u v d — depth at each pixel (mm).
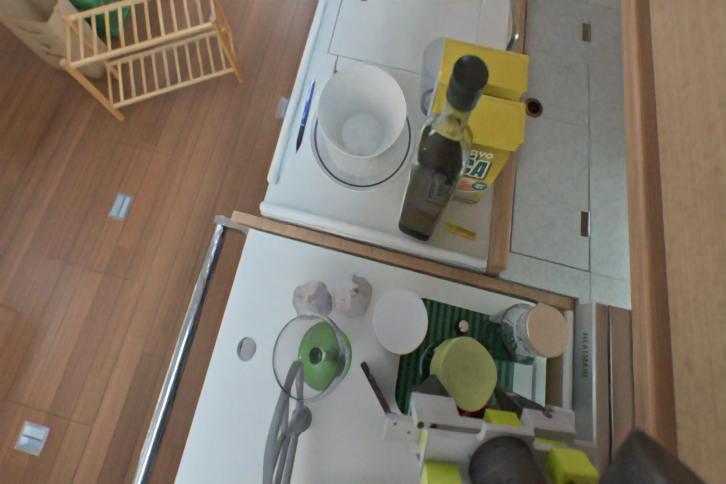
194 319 537
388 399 461
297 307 455
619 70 611
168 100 1653
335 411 456
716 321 244
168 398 504
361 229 508
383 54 622
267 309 492
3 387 1291
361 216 533
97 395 1287
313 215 515
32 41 1531
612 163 559
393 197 543
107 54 1341
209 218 1489
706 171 273
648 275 305
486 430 255
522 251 516
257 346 478
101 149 1575
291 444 410
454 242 523
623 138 573
